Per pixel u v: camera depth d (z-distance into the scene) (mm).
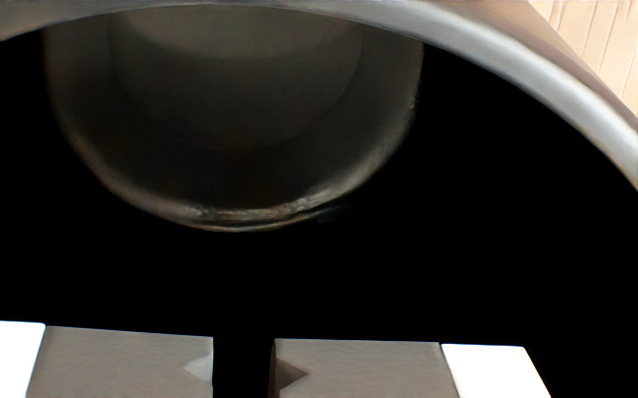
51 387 74
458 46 92
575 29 192
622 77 196
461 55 93
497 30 93
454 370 81
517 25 94
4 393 73
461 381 79
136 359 79
